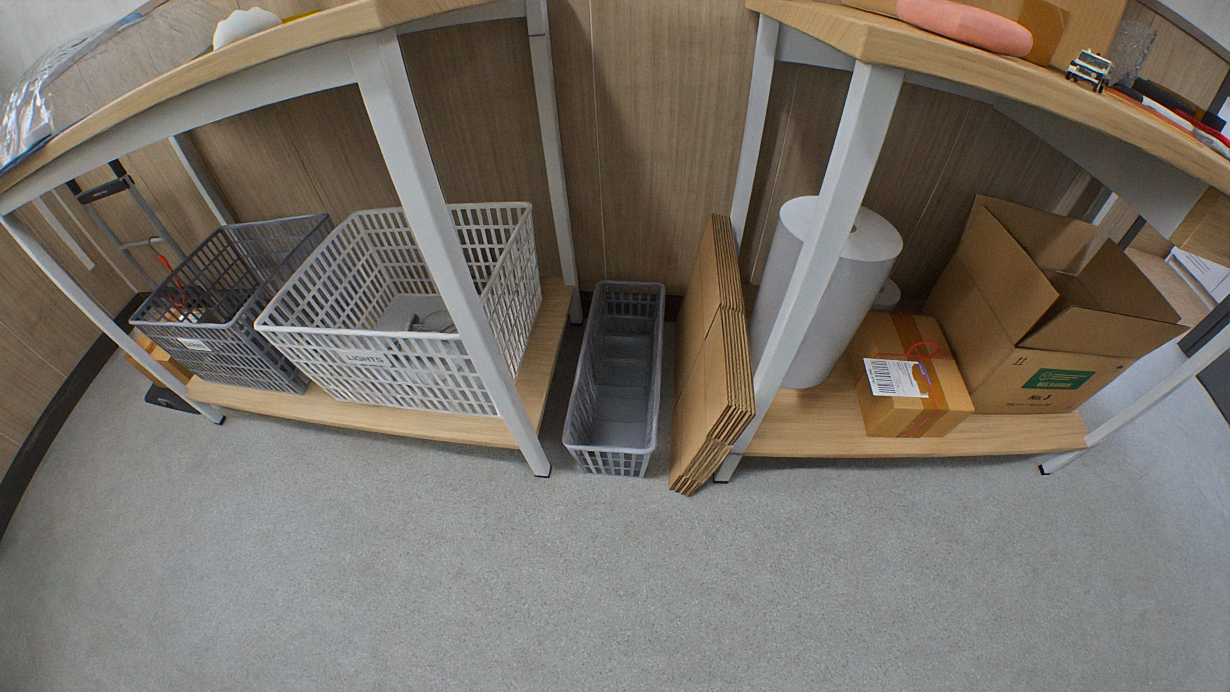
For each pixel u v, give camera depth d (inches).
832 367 26.99
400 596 23.77
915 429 24.16
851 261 18.92
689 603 24.08
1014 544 24.41
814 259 12.99
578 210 31.02
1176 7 9.26
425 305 34.26
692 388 27.43
